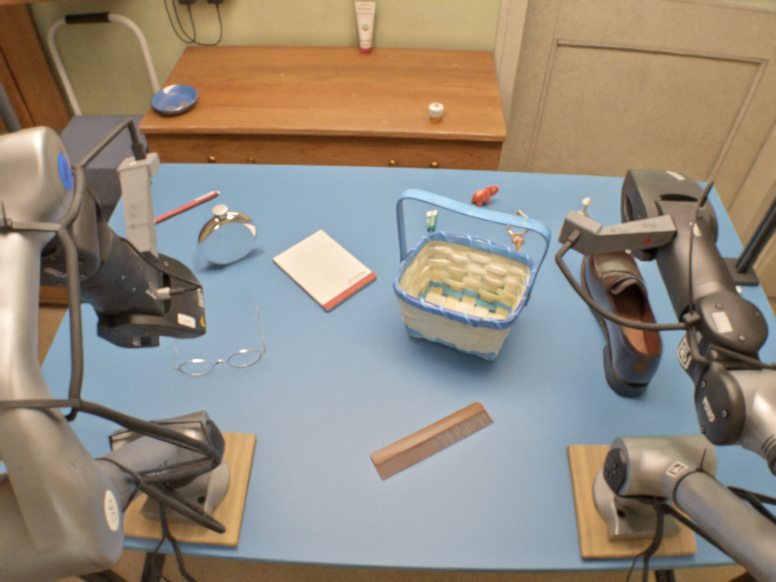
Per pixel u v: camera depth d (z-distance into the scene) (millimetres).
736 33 1534
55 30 1398
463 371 864
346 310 937
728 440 458
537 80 1704
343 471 762
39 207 350
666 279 581
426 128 1270
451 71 1431
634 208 641
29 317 317
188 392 837
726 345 489
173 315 589
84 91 1639
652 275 989
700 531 599
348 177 1152
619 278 878
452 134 1263
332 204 1100
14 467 278
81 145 1489
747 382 462
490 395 838
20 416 283
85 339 895
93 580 934
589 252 582
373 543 701
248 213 1084
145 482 427
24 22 1438
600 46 1612
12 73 1568
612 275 899
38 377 306
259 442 788
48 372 854
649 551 646
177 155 1352
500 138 1264
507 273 888
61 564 288
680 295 553
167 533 641
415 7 1425
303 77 1409
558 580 1394
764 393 450
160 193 1122
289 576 1404
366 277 970
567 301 951
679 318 556
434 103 1270
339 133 1276
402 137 1277
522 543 699
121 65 1574
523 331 912
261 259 1009
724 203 2011
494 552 693
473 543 700
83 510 292
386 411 821
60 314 1933
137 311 553
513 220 738
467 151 1308
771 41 1538
